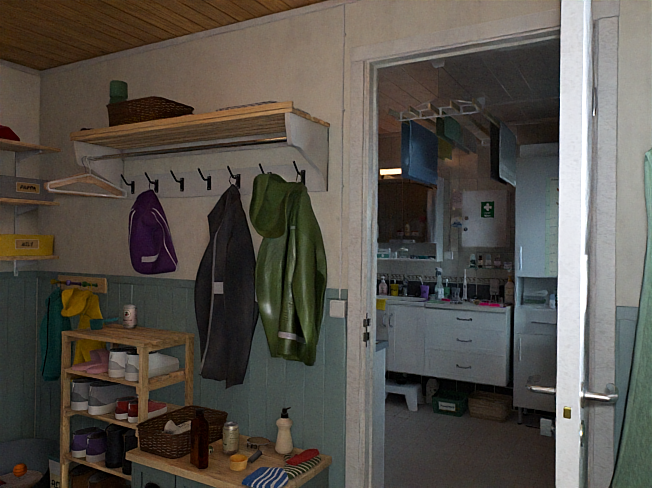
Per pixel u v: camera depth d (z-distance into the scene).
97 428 2.558
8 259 2.732
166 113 2.584
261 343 2.321
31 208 2.934
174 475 2.033
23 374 3.062
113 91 2.571
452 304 4.014
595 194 1.683
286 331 2.088
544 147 3.854
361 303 2.082
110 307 2.807
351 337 2.091
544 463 3.206
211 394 2.458
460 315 3.972
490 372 3.867
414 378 4.614
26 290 3.071
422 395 4.352
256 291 2.143
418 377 4.596
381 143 4.791
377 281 4.796
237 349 2.271
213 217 2.342
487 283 4.317
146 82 2.692
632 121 1.637
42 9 2.291
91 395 2.375
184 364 2.543
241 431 2.370
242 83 2.389
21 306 3.046
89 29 2.502
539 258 3.796
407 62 2.047
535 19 1.766
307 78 2.220
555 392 1.042
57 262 3.035
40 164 3.123
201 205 2.502
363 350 2.078
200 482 1.942
